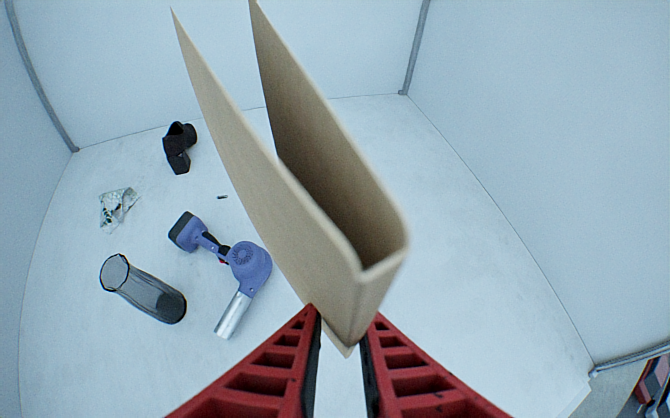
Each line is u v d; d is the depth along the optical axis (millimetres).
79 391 192
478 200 728
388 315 480
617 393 718
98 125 641
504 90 615
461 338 452
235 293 423
